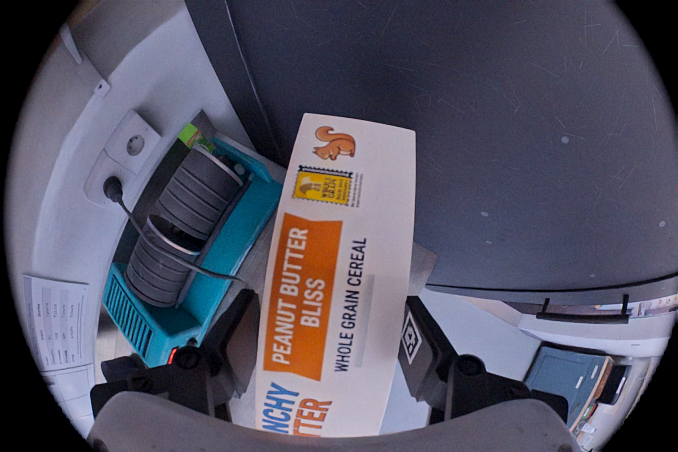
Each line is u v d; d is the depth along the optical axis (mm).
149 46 157
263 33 188
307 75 237
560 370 753
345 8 129
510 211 251
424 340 64
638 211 67
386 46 153
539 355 1070
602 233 138
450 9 91
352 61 188
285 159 563
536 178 176
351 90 230
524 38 75
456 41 115
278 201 388
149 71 192
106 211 229
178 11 153
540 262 296
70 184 125
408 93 193
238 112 414
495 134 172
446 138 220
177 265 247
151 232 221
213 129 420
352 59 185
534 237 257
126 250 296
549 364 904
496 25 82
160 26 147
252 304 79
